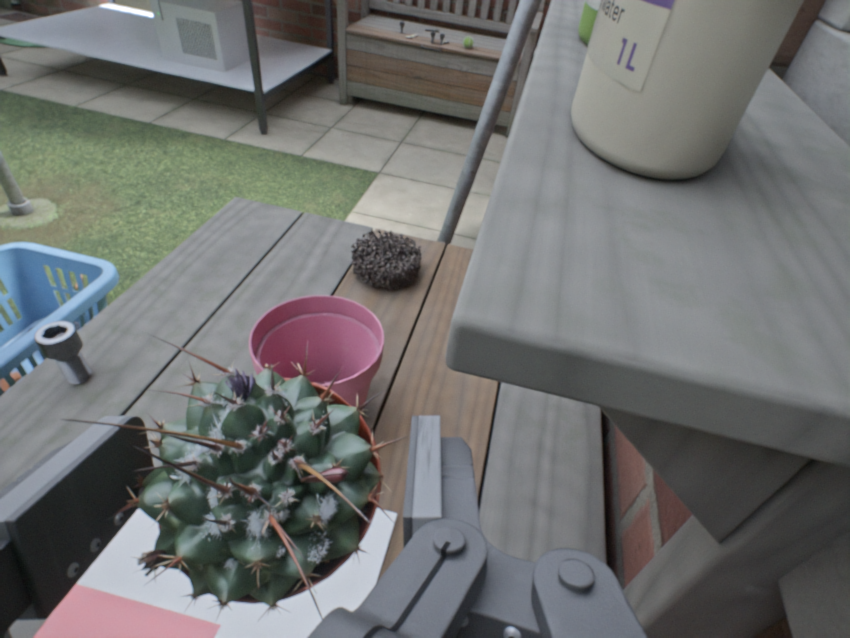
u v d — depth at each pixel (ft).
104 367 1.635
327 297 1.512
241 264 2.109
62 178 7.621
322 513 0.358
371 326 1.500
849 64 1.357
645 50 0.509
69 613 1.121
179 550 0.340
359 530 0.442
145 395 1.572
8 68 10.426
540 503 1.448
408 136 10.324
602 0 0.592
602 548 1.371
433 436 0.358
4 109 9.061
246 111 10.300
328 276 2.116
